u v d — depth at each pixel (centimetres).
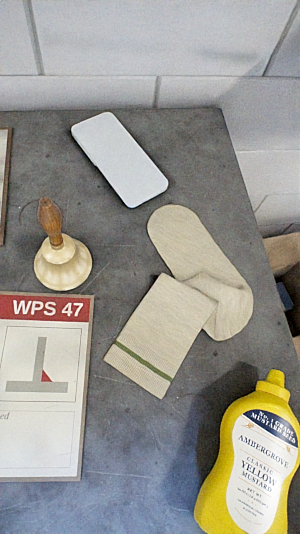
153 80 58.2
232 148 60.1
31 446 37.7
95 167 54.7
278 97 66.0
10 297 44.2
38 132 56.1
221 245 51.7
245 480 34.6
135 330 44.5
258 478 34.8
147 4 46.5
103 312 45.2
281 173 91.6
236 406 38.6
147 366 42.8
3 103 57.7
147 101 62.2
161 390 41.9
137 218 51.8
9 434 37.9
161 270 48.8
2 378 40.1
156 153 57.4
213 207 54.4
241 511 33.3
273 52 56.9
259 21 51.2
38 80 54.8
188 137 59.8
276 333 47.1
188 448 39.9
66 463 37.5
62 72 54.1
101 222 50.7
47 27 47.3
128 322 44.8
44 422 38.8
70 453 37.9
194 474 38.8
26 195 51.0
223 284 46.6
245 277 50.0
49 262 41.8
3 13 44.7
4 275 45.5
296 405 43.4
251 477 34.8
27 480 36.4
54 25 47.2
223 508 33.5
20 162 53.3
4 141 54.0
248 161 84.3
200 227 52.2
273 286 50.0
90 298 45.5
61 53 51.1
